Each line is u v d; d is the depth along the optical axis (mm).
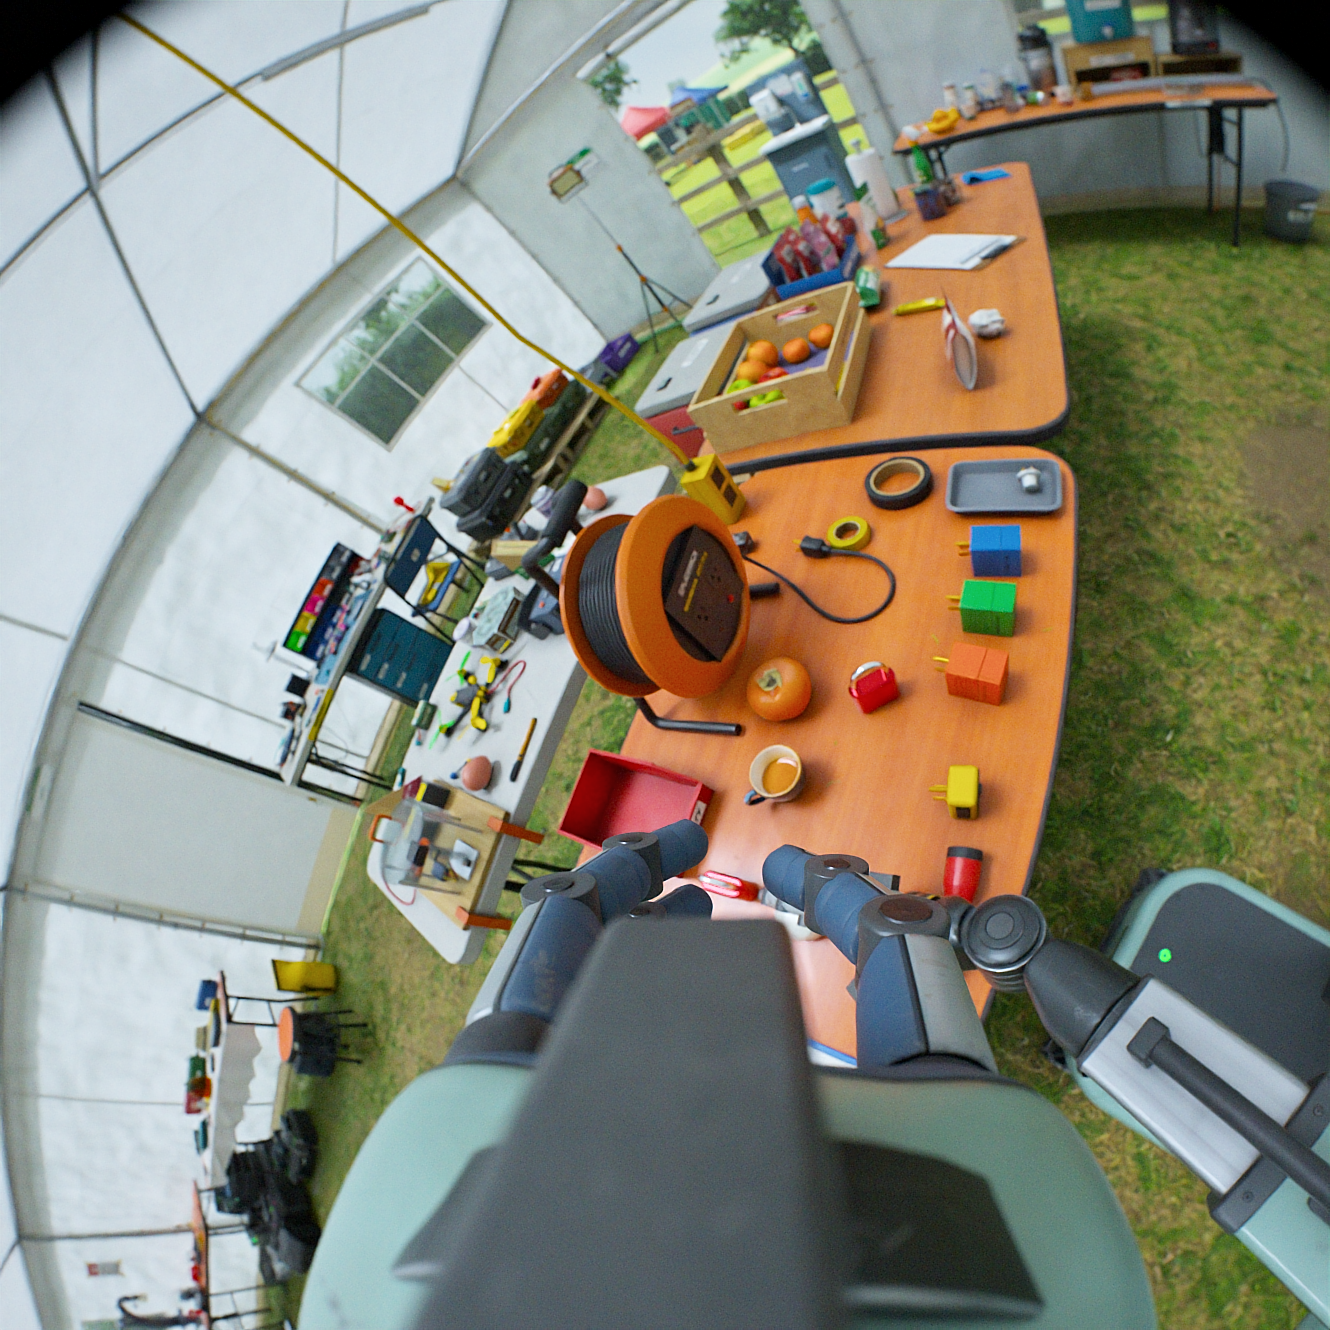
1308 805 621
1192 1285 463
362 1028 2445
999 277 624
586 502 1063
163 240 743
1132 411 1021
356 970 2652
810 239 784
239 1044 2105
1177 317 919
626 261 2702
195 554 1966
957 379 624
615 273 2835
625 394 3053
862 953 101
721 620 592
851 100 1159
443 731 1128
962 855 436
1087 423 1116
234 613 2243
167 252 804
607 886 114
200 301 1165
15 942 1448
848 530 666
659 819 702
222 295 1259
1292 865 624
